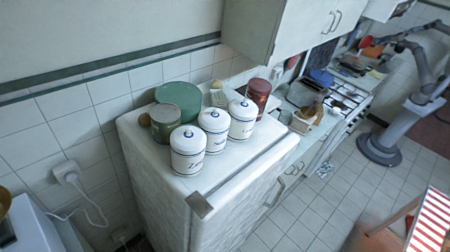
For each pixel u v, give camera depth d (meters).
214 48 1.113
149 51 0.870
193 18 0.931
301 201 2.220
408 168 2.742
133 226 1.604
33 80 0.658
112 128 0.961
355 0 1.238
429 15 2.468
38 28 0.603
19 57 0.610
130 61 0.845
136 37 0.807
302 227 2.033
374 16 1.408
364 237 2.045
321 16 1.059
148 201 1.065
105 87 0.829
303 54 1.923
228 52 1.207
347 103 2.014
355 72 2.295
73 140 0.864
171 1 0.821
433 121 3.554
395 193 2.446
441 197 1.500
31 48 0.617
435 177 2.696
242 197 0.808
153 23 0.821
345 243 1.982
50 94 0.712
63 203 1.013
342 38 2.333
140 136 0.831
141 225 1.681
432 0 2.405
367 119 3.352
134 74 0.883
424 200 1.464
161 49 0.903
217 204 0.686
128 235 1.630
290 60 1.706
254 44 0.972
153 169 0.774
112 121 0.940
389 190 2.464
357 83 2.238
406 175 2.656
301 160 1.710
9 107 0.656
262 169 0.806
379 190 2.446
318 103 1.685
